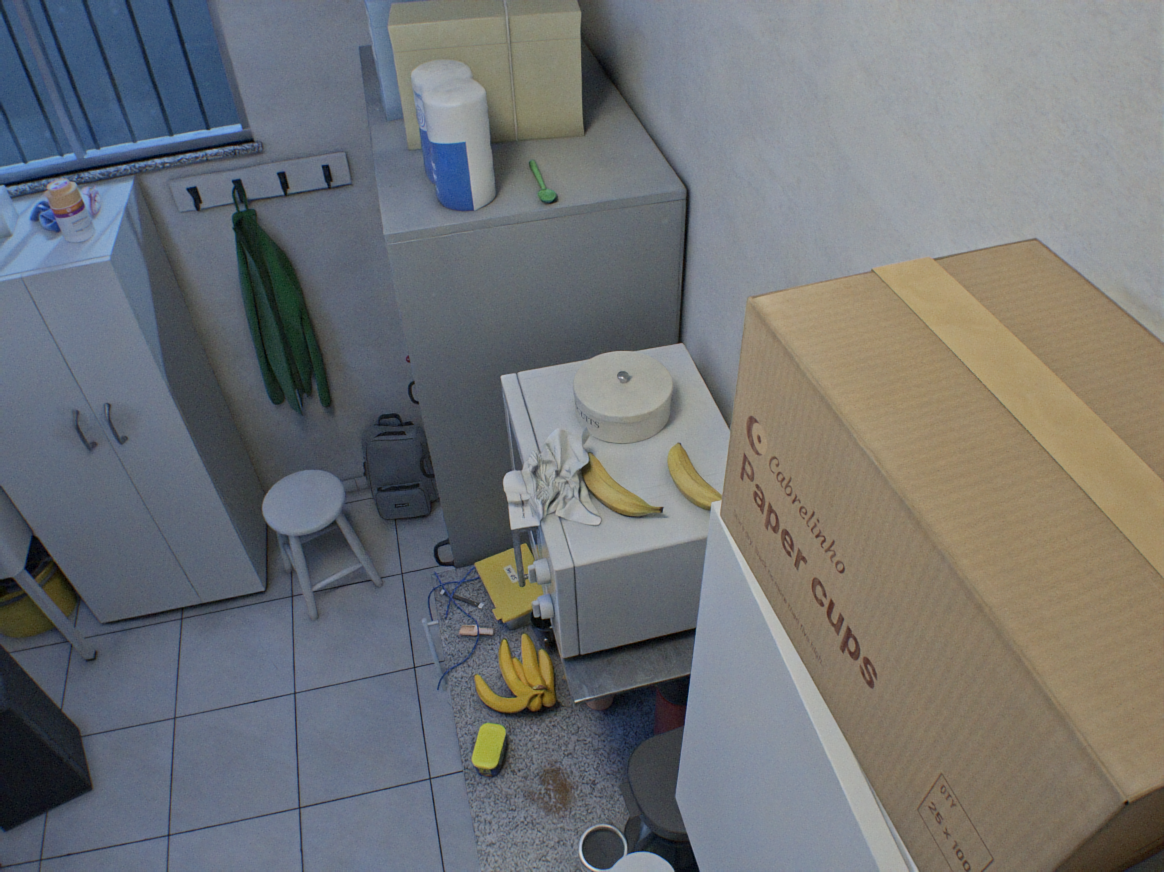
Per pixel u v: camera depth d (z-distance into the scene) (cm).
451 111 136.8
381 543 329.7
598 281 163.5
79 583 280.5
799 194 113.0
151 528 272.3
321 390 294.1
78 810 254.7
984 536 42.2
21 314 210.3
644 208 155.0
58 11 428.2
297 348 280.7
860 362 51.6
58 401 230.8
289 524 279.8
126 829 251.0
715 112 136.0
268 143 244.5
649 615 144.4
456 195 147.7
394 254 148.4
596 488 136.3
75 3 428.1
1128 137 58.5
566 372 160.5
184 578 291.9
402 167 162.2
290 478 294.2
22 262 207.5
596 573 132.3
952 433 47.3
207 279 268.8
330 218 266.1
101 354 224.8
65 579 304.0
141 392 236.4
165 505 267.2
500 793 170.2
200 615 306.8
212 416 280.5
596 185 155.7
